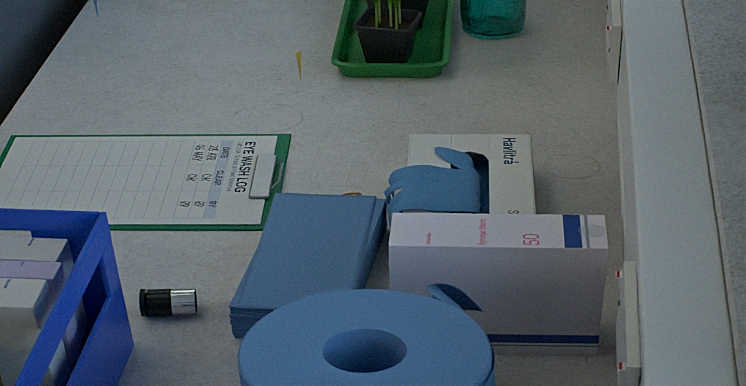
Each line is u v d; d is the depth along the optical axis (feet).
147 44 6.671
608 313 4.827
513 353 4.648
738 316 3.513
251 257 5.162
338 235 4.999
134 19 6.912
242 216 5.368
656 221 3.911
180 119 6.045
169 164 5.705
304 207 5.157
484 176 5.431
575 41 6.589
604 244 4.343
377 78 6.318
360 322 3.850
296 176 5.630
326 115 6.043
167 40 6.701
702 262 3.740
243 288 4.751
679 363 3.388
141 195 5.511
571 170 5.619
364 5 6.949
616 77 5.260
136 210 5.421
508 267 4.399
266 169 5.626
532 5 6.936
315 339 3.791
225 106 6.133
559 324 4.549
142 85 6.319
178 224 5.338
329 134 5.905
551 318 4.534
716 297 3.608
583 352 4.628
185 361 4.661
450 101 6.122
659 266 3.730
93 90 6.292
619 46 5.170
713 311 3.558
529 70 6.351
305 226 5.052
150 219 5.365
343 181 5.590
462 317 3.858
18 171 5.688
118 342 4.544
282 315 3.884
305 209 5.146
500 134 5.488
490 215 4.495
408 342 3.771
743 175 4.076
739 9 5.030
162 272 5.094
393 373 3.663
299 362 3.710
